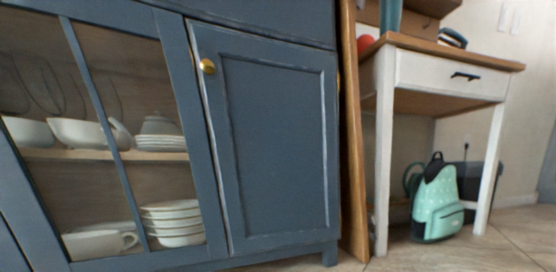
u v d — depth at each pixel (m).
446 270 0.845
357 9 1.071
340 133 0.833
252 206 0.693
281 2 0.584
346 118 0.775
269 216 0.723
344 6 0.650
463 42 0.874
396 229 1.396
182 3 0.514
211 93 0.571
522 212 1.801
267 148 0.667
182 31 0.523
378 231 0.948
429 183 1.061
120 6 0.481
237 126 0.620
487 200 1.194
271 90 0.631
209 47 0.548
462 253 1.002
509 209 1.930
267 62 0.605
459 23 1.331
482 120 1.618
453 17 1.305
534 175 2.078
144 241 0.597
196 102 0.564
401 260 0.942
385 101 0.799
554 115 1.950
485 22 1.405
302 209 0.763
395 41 0.737
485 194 1.187
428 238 1.111
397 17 0.746
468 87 0.930
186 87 0.549
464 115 1.535
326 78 0.676
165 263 0.628
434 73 0.845
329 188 0.775
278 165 0.693
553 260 0.913
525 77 1.680
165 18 0.509
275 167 0.691
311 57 0.644
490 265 0.878
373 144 1.305
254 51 0.586
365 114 1.236
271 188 0.702
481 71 0.936
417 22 1.212
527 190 2.097
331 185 0.775
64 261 0.545
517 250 1.023
